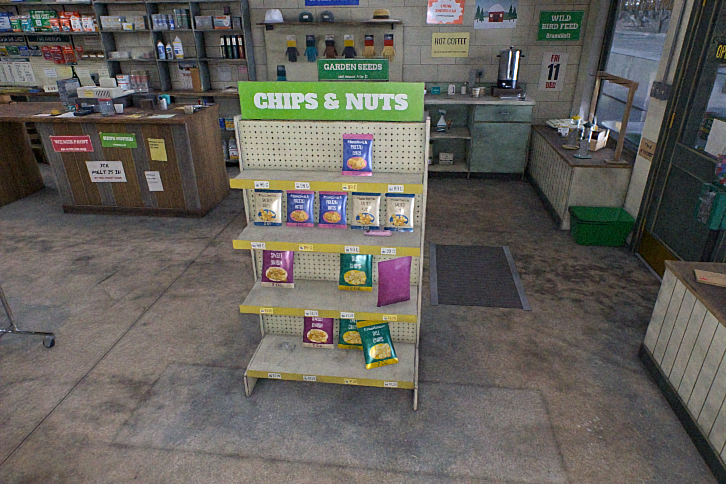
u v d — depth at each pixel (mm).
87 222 4400
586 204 4017
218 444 2093
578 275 3419
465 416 2226
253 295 2248
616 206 3994
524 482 1909
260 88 1999
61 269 3576
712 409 1968
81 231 4214
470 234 4078
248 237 2091
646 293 3190
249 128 2074
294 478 1935
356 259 2235
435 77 5508
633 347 2675
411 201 2111
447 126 5717
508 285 3294
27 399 2353
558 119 5112
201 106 4513
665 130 3332
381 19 5025
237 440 2112
